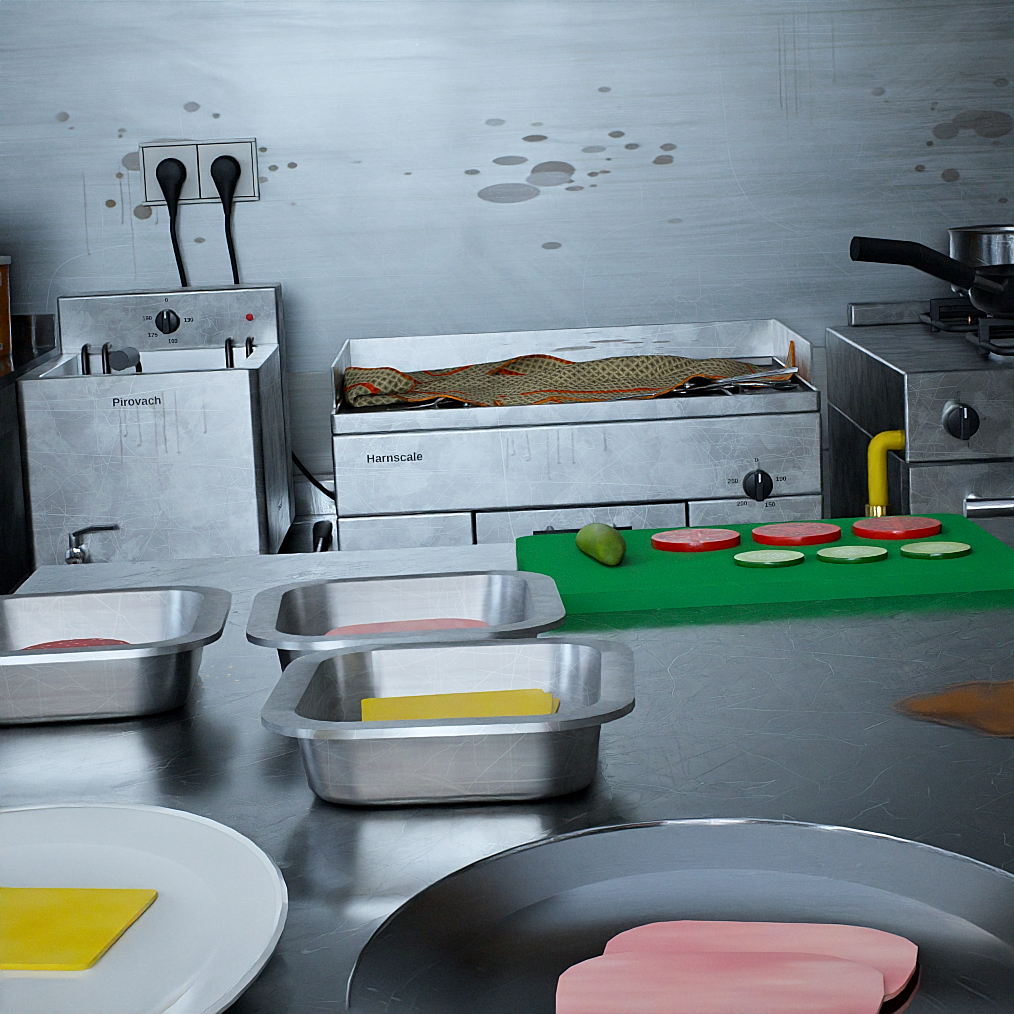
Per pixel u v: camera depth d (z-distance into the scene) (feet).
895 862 3.063
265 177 11.017
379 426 9.396
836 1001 2.656
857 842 3.132
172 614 4.636
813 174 11.044
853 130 11.018
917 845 3.085
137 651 4.120
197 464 9.317
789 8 10.937
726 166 11.035
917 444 9.117
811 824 3.190
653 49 10.956
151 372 9.307
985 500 8.942
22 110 10.962
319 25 10.923
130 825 3.374
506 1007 2.744
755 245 11.087
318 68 10.951
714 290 11.114
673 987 2.723
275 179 11.019
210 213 11.037
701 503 9.454
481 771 3.557
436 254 11.076
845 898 3.015
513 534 9.450
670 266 11.096
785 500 9.457
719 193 11.052
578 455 9.422
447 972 2.795
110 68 10.940
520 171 11.027
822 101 10.998
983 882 2.956
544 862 3.129
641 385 9.867
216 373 9.268
